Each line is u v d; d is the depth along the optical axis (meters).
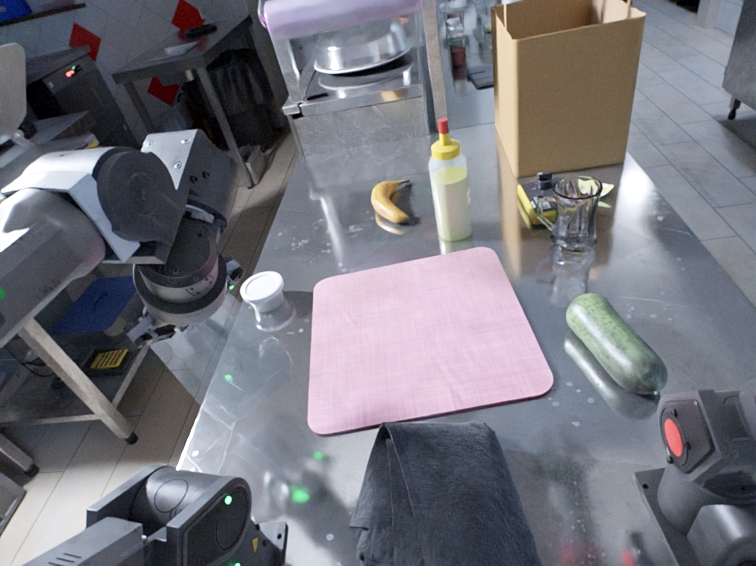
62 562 0.277
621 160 0.883
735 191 2.159
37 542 1.490
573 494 0.455
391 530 0.434
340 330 0.682
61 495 1.606
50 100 3.249
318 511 0.490
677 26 3.980
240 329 0.733
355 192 0.999
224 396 0.635
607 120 0.838
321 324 0.700
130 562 0.300
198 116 3.348
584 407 0.522
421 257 0.784
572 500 0.451
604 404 0.520
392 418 0.553
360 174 1.058
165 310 0.393
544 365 0.569
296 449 0.551
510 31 0.993
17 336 2.020
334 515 0.484
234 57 3.429
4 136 1.575
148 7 3.426
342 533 0.468
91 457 1.704
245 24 3.297
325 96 1.129
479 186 0.921
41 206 0.252
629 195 0.806
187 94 3.243
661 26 4.057
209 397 0.638
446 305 0.680
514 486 0.456
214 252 0.368
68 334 1.961
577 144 0.868
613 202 0.799
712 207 2.107
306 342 0.683
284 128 3.913
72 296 2.556
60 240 0.253
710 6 3.709
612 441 0.487
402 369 0.606
